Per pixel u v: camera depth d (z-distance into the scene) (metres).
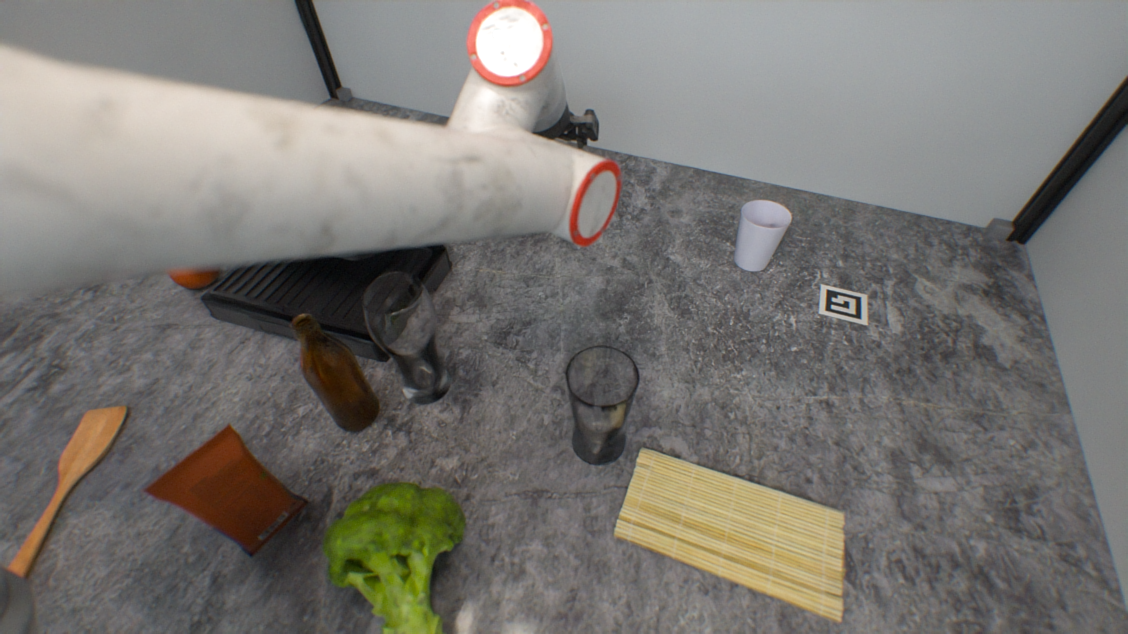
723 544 0.554
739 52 0.915
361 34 1.249
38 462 0.652
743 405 0.686
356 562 0.490
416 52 1.216
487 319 0.809
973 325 0.776
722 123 1.017
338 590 0.539
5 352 0.784
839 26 0.826
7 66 0.147
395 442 0.660
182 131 0.178
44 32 0.846
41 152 0.146
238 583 0.546
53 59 0.865
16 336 0.807
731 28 0.895
